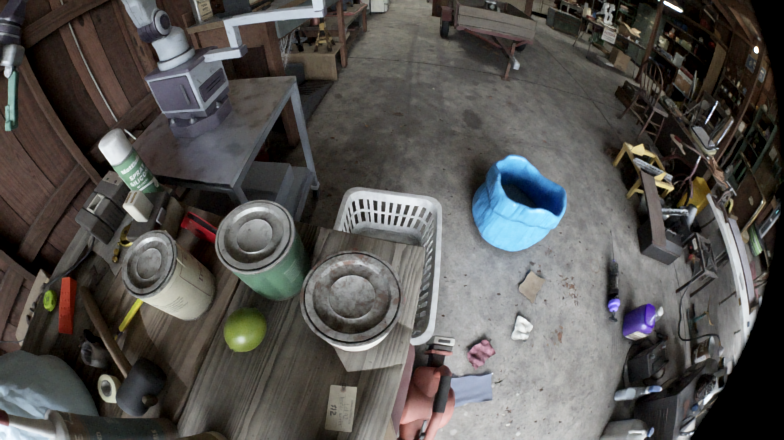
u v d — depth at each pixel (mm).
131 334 293
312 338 312
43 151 600
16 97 163
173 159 642
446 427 547
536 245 1023
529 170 1045
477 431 499
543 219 776
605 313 646
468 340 792
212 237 409
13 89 152
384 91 2140
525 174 1102
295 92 941
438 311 906
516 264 981
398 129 1756
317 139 1752
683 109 1819
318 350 298
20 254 436
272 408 235
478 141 1605
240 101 824
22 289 418
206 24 1170
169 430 172
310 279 259
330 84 2249
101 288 350
